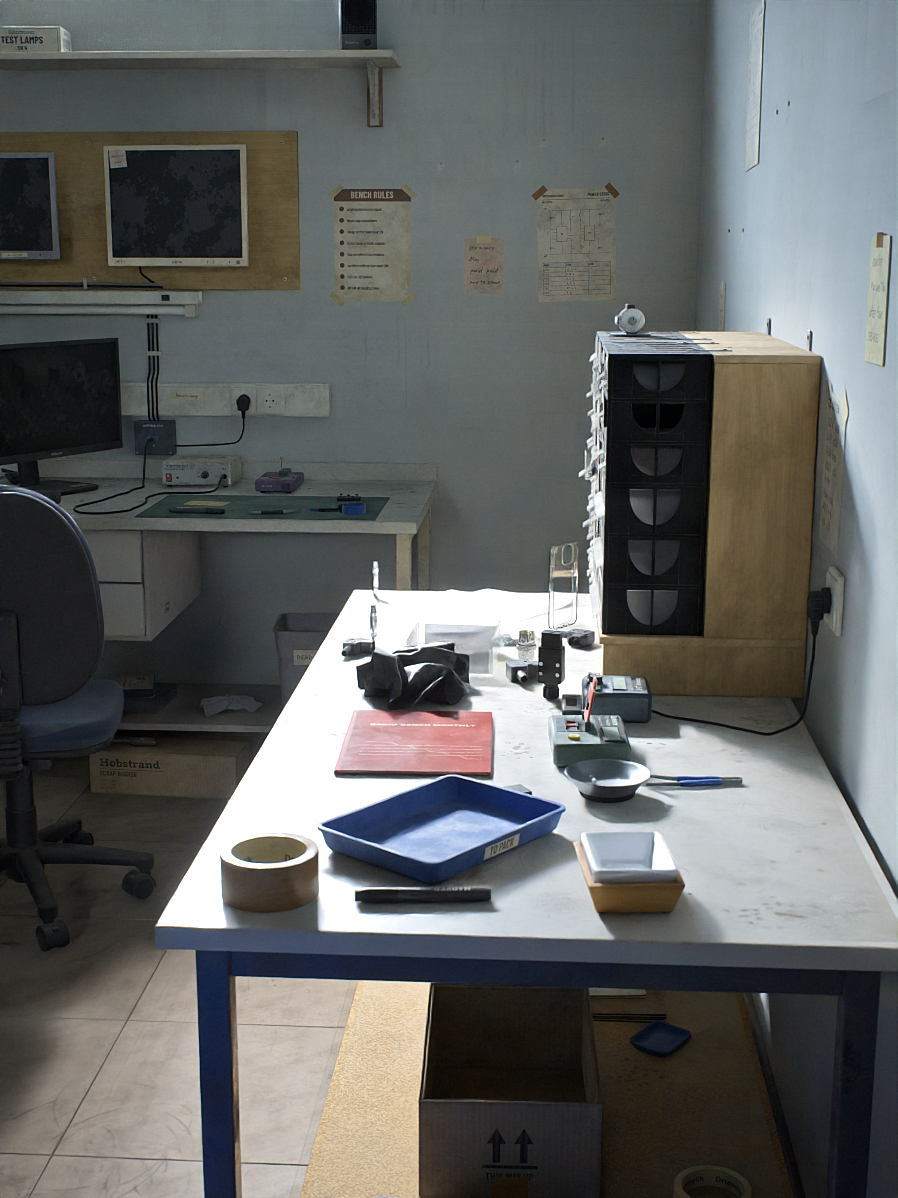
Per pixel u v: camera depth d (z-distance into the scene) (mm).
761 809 1897
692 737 2178
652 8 4129
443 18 4169
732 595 2344
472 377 4364
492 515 4442
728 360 2271
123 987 3084
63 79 4267
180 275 4340
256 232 4301
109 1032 2904
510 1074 2380
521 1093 2326
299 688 2418
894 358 1786
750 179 3132
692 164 4205
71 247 4343
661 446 2474
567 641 2702
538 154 4226
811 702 2309
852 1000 1575
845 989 1574
